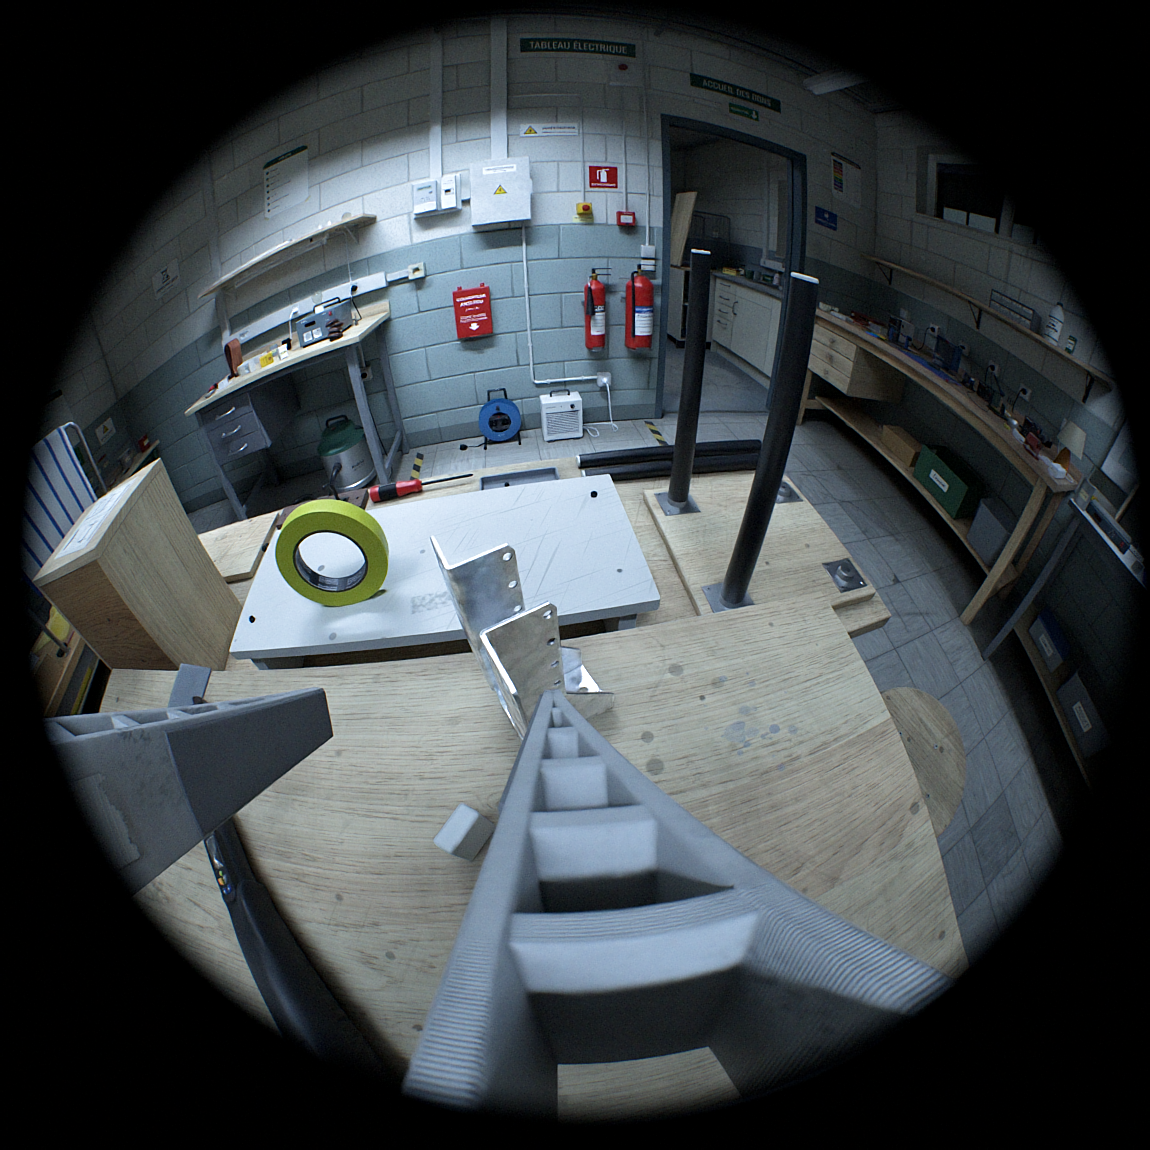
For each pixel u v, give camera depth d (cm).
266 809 20.6
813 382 251.0
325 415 207.9
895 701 53.9
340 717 27.6
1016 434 85.8
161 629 31.1
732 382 313.7
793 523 63.8
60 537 28.2
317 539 48.2
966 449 160.4
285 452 215.1
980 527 131.4
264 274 130.4
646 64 79.3
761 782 24.1
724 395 291.1
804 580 54.9
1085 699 54.2
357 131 85.4
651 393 244.5
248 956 8.0
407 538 47.7
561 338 210.9
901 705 53.1
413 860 20.3
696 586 54.7
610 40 64.9
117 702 22.1
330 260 143.1
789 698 28.6
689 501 67.4
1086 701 53.3
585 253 176.6
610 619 47.8
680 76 85.2
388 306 173.3
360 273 155.6
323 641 36.8
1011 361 99.3
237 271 105.9
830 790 22.7
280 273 135.1
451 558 45.1
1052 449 87.1
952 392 115.5
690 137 271.9
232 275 105.8
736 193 291.5
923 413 191.7
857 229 159.1
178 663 33.7
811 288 24.3
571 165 135.4
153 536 31.0
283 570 34.4
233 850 15.1
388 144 100.1
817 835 20.4
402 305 176.8
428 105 86.5
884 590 151.3
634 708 29.0
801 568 56.5
